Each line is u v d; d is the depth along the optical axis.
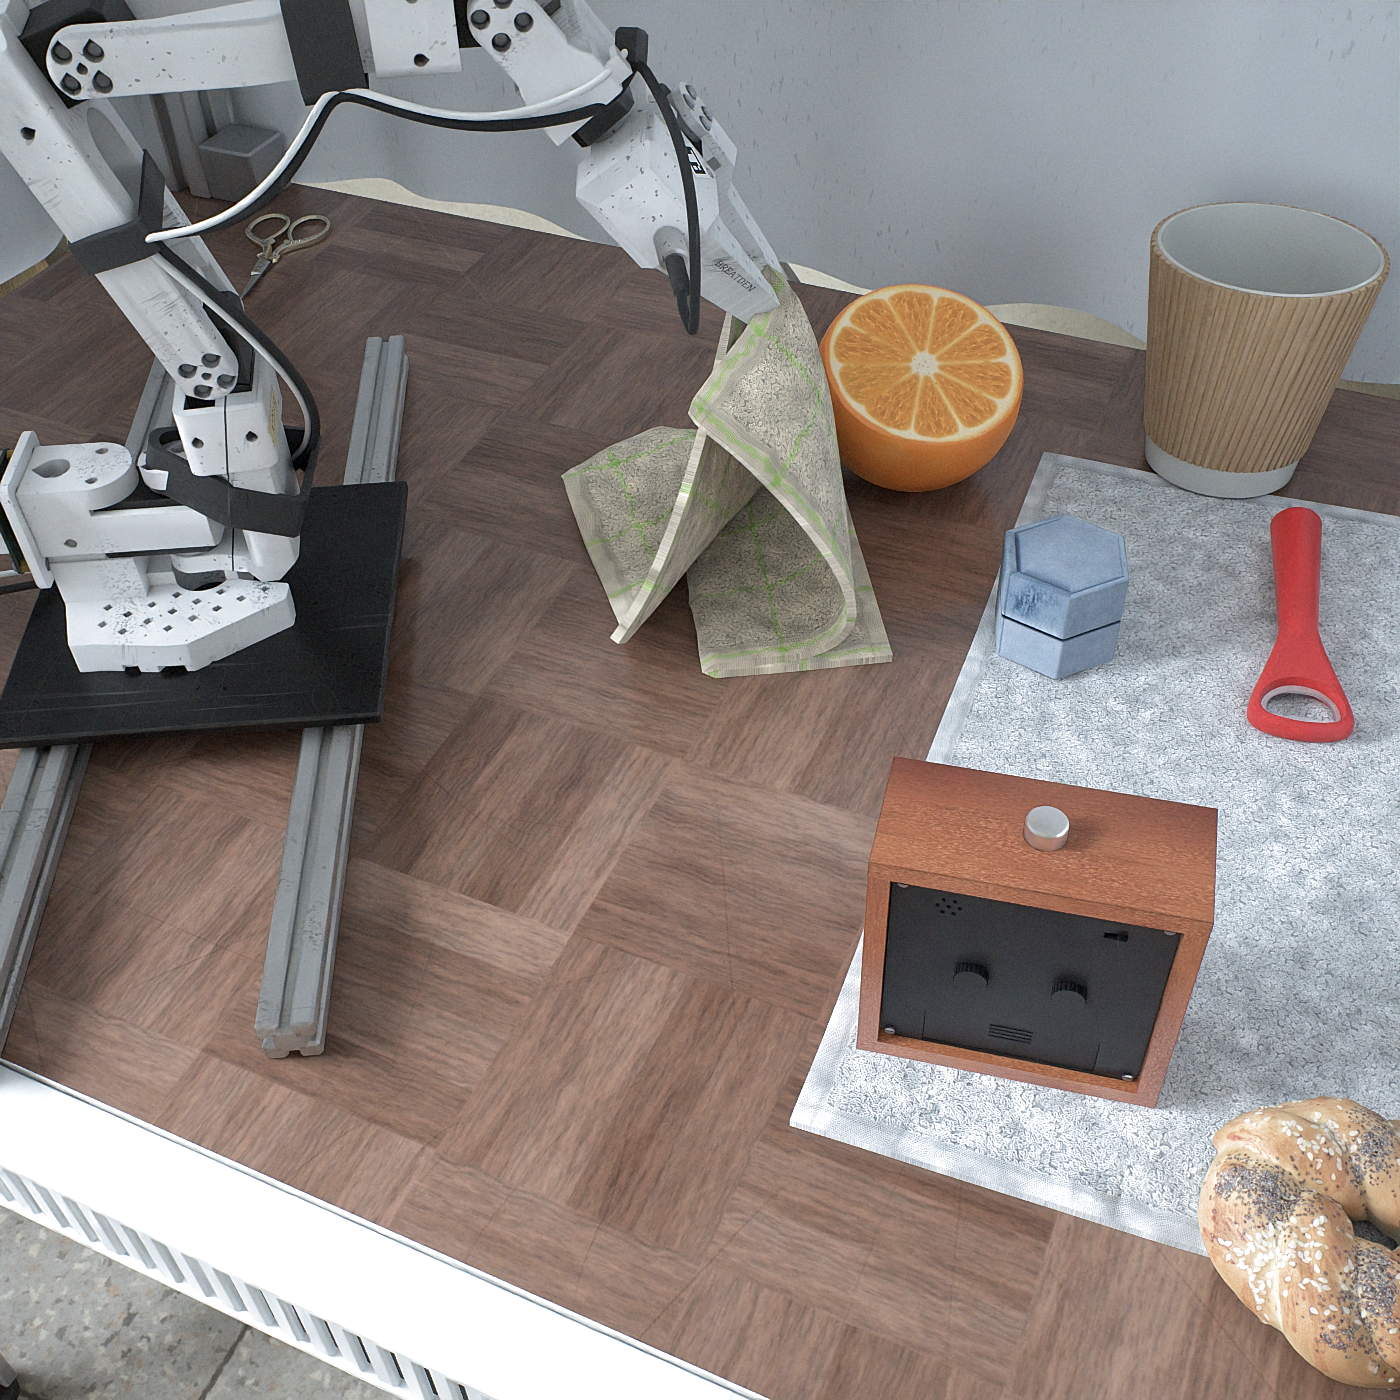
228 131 1.005
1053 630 0.645
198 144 0.993
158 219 0.551
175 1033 0.554
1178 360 0.711
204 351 0.573
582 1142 0.518
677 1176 0.508
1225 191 0.784
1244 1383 0.455
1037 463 0.780
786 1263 0.486
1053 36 0.784
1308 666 0.646
